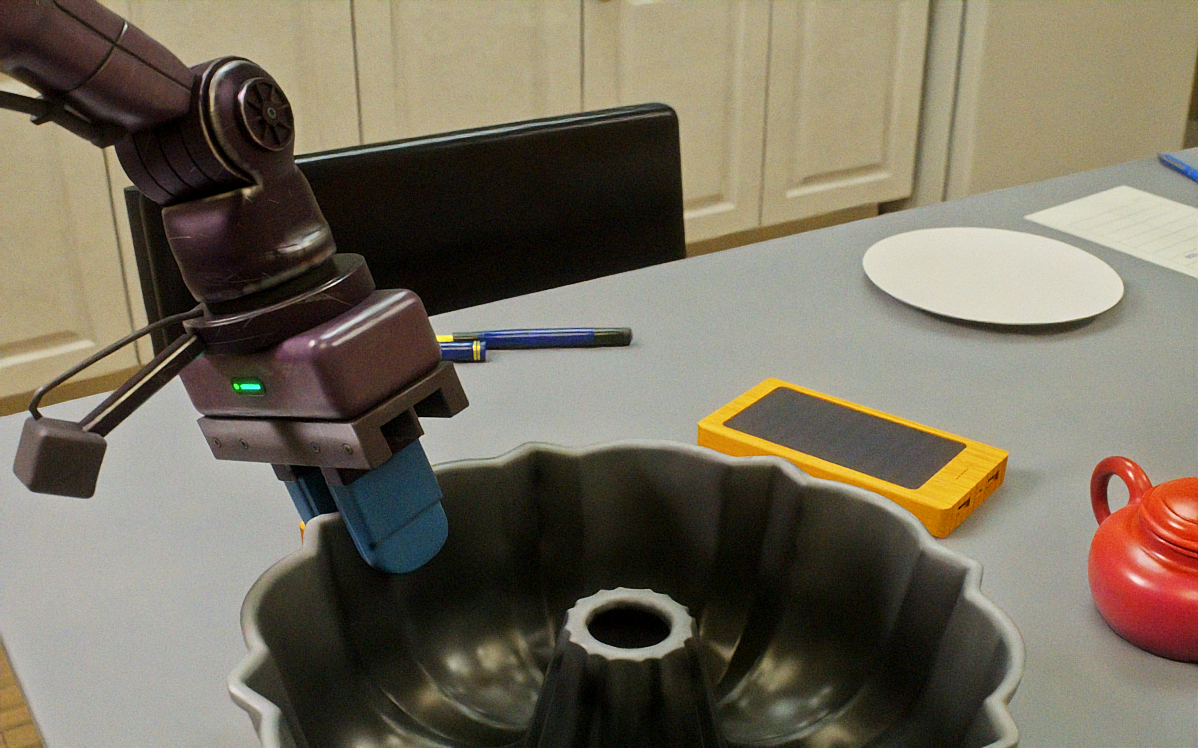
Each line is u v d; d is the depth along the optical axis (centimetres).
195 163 47.2
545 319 93.1
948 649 50.8
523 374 85.8
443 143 100.8
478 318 93.2
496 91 232.4
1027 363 87.5
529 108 237.1
